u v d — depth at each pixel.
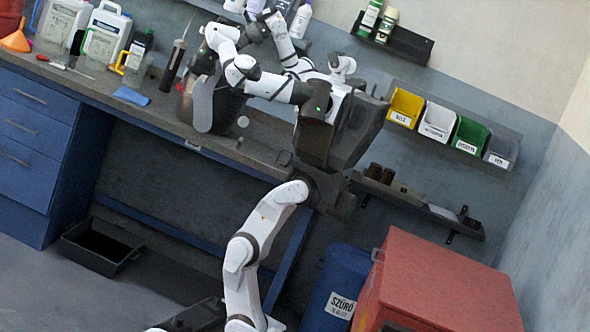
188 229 4.246
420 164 3.970
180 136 3.406
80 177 3.908
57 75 3.439
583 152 3.160
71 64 3.684
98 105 3.482
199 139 3.394
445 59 3.839
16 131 3.578
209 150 3.442
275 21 3.145
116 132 4.196
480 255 4.018
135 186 4.244
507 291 2.842
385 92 3.922
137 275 3.946
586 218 2.769
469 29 3.788
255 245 3.146
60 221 3.871
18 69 3.510
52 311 3.296
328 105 2.875
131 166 4.223
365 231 4.090
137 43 3.938
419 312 2.330
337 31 3.896
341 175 3.092
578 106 3.544
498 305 2.657
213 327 3.398
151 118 3.410
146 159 4.200
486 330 2.392
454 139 3.670
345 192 3.040
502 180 3.917
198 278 4.196
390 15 3.762
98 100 3.432
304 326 3.941
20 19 4.151
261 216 3.139
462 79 3.846
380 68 3.901
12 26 3.876
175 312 3.744
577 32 3.701
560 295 2.694
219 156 3.440
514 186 3.915
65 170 3.646
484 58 3.806
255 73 2.760
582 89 3.590
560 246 2.949
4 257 3.547
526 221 3.663
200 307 3.478
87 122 3.675
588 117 3.293
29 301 3.290
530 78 3.789
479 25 3.776
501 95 3.831
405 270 2.639
